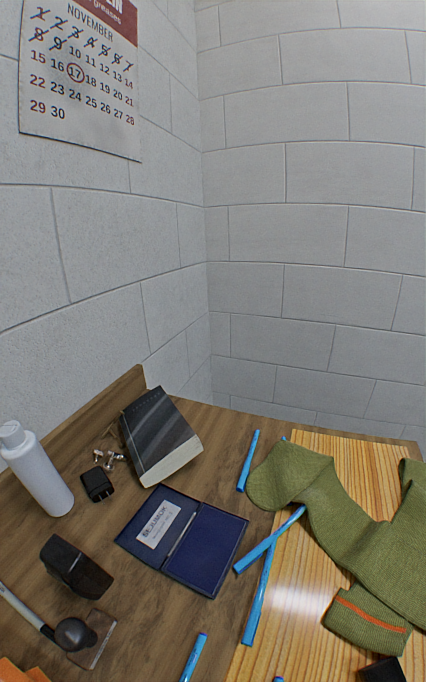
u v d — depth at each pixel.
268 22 0.431
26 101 0.214
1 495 0.250
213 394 1.154
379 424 0.868
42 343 0.342
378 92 0.436
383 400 0.824
